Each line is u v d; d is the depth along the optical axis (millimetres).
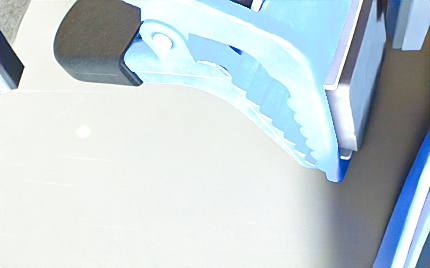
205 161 101
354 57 71
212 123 105
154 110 107
